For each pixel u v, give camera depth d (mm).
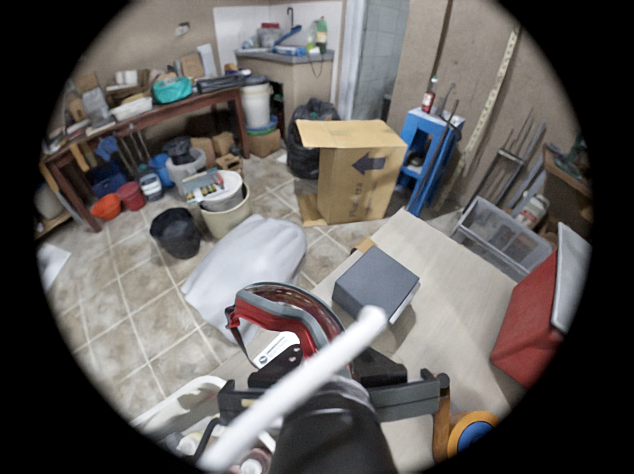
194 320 1105
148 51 1582
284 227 1354
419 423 268
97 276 1218
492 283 449
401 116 1768
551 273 290
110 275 1238
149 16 1393
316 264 1401
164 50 1679
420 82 1506
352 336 64
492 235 1338
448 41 1284
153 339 1000
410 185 1970
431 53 1332
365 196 1490
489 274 467
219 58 2100
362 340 63
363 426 78
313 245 1508
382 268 396
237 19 1957
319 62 1843
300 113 1611
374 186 1439
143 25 1408
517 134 1259
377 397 120
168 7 1454
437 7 1116
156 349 965
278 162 2240
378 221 1688
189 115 2230
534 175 1280
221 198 1276
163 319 1087
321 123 1418
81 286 1144
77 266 1246
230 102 2210
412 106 1653
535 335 235
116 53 1386
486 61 1176
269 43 2124
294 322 205
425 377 130
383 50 2474
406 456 232
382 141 1270
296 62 1671
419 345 362
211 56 1910
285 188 1939
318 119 1640
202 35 1836
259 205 1775
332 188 1388
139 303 1134
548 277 294
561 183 1139
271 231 1334
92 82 1199
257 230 1314
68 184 1161
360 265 400
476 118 1432
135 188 1606
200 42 1866
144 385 824
